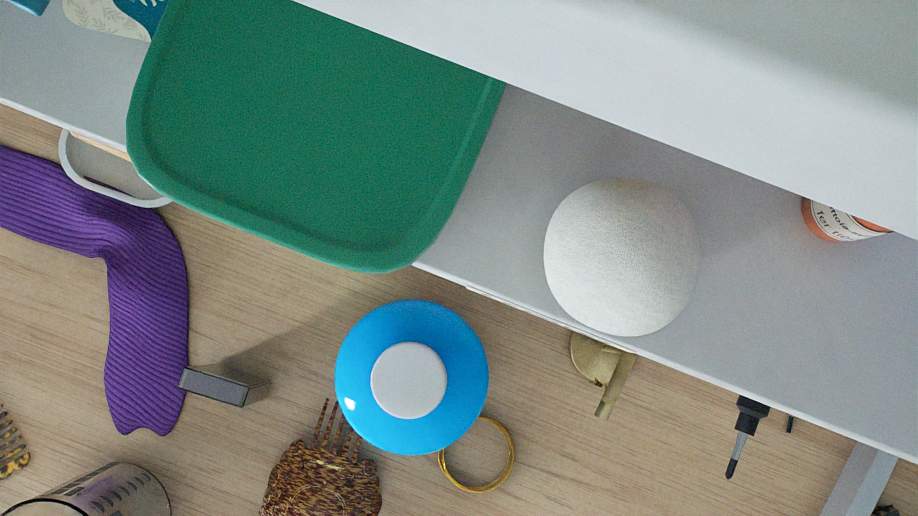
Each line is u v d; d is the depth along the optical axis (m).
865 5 0.052
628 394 0.780
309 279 0.791
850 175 0.062
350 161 0.291
